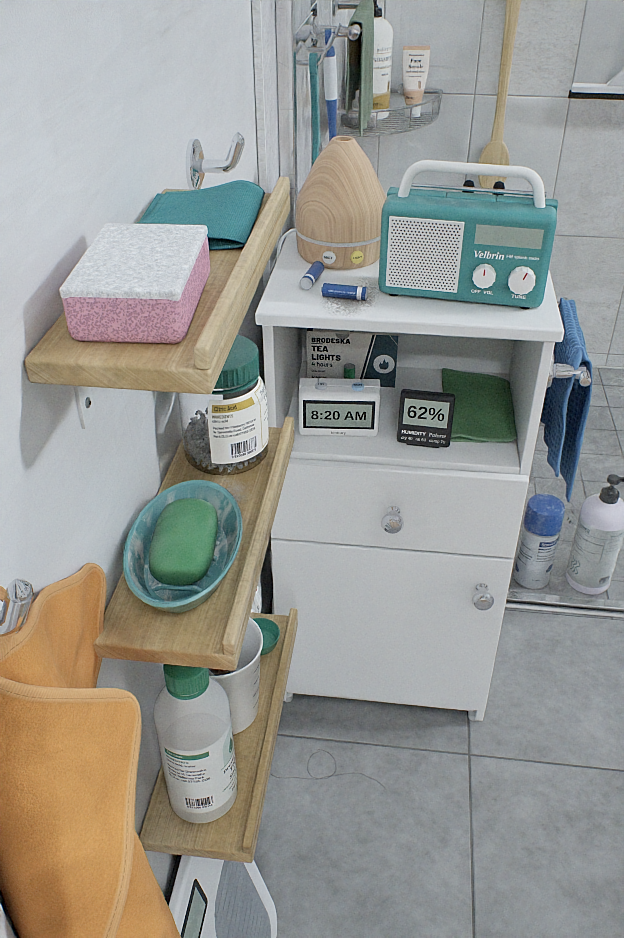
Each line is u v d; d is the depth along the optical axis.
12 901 0.402
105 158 0.503
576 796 1.169
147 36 0.561
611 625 1.425
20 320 0.409
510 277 0.849
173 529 0.572
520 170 0.822
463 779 1.190
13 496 0.415
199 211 0.554
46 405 0.446
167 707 0.617
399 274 0.886
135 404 0.593
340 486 1.005
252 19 0.878
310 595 1.121
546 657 1.369
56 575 0.476
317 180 0.928
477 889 1.064
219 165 0.686
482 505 0.996
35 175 0.413
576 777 1.193
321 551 1.071
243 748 0.744
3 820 0.378
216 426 0.642
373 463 0.998
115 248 0.445
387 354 1.091
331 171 0.918
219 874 0.855
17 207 0.397
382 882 1.072
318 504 1.026
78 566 0.508
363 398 0.989
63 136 0.442
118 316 0.412
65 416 0.472
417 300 0.902
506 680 1.331
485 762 1.212
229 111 0.811
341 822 1.137
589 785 1.182
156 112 0.592
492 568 1.053
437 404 0.979
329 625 1.151
